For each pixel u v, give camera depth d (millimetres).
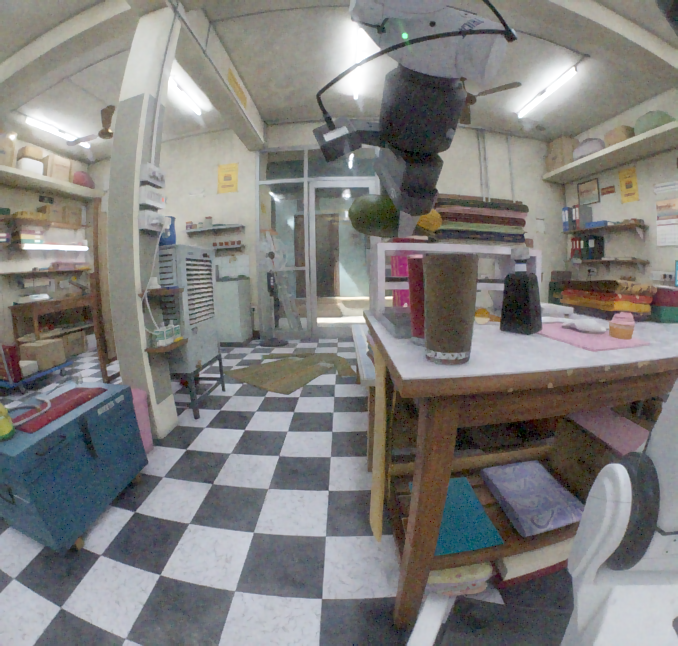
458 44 177
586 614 191
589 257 3100
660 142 1590
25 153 2091
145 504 956
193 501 1021
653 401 714
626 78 1520
